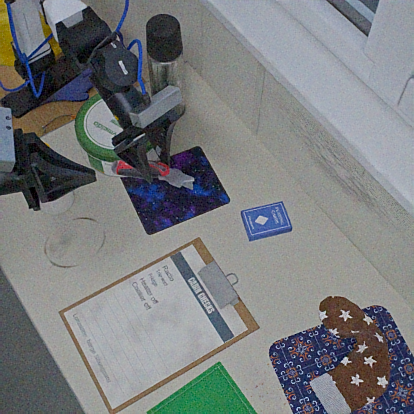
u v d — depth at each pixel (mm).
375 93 961
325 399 1114
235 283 1235
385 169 891
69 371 1148
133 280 1234
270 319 1200
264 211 1299
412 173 887
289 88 988
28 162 835
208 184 1353
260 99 1305
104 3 1845
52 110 1822
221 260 1263
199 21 1367
